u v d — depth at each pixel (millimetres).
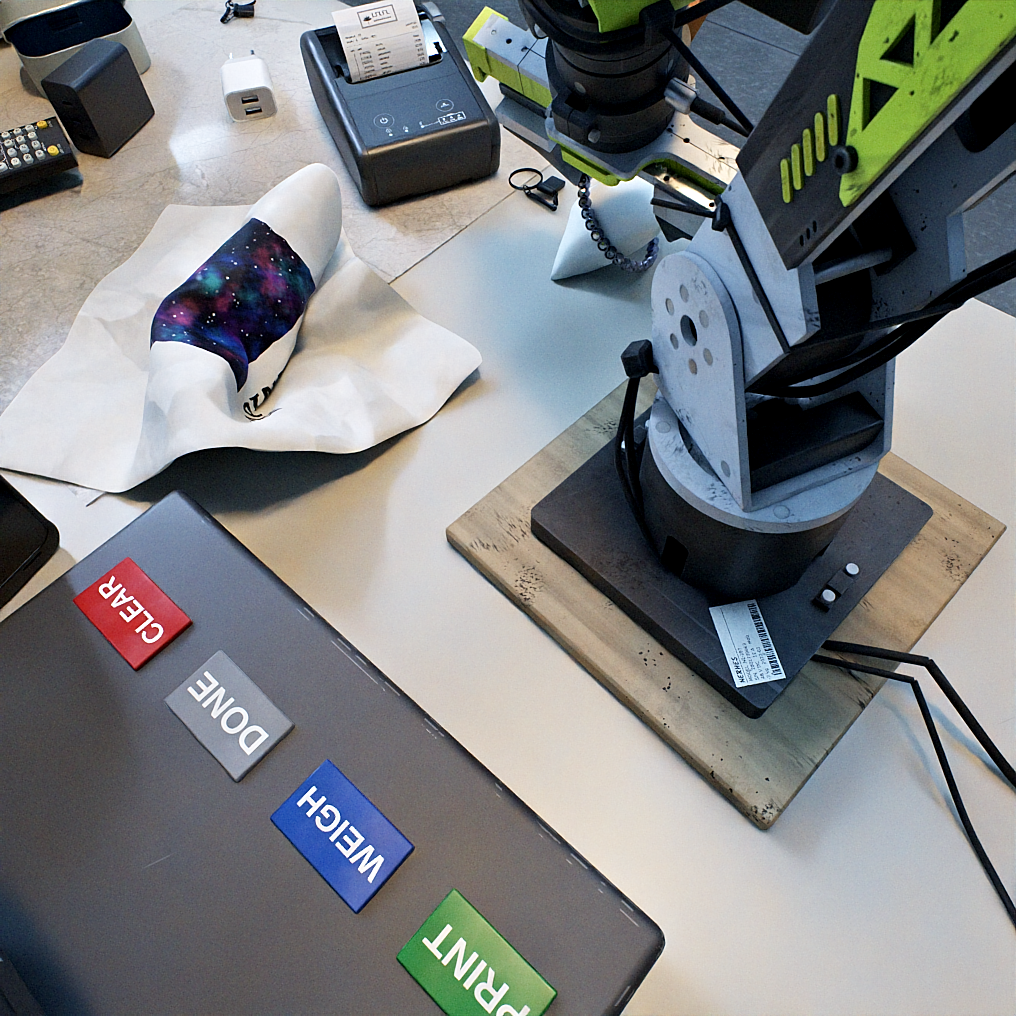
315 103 627
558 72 356
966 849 324
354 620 387
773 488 302
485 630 382
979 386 456
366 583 397
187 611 348
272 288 445
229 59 639
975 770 341
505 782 343
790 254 217
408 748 313
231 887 288
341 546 409
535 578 382
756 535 309
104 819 301
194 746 316
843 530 375
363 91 539
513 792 308
